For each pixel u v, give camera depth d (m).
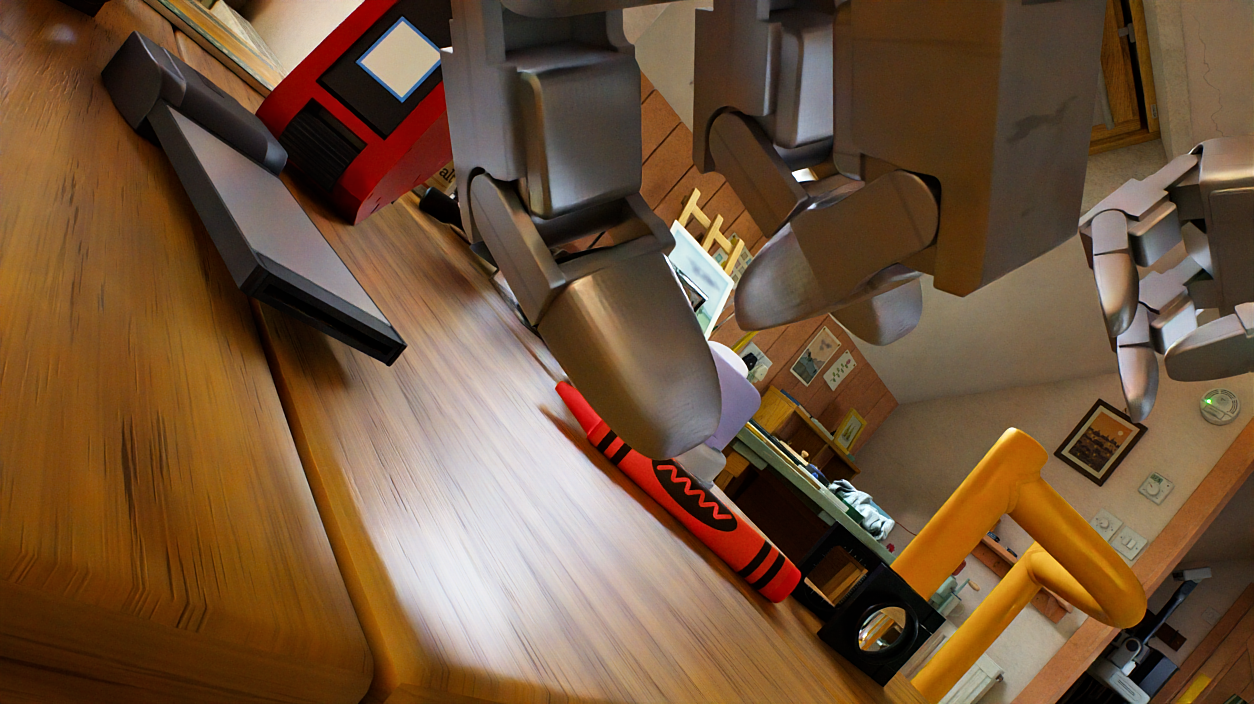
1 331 0.065
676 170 2.033
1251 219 0.292
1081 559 1.161
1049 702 2.365
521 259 0.130
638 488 0.251
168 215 0.127
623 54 0.123
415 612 0.083
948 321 2.584
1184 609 4.416
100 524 0.056
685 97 1.891
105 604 0.051
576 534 0.155
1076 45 0.088
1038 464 1.144
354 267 0.209
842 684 0.221
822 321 2.654
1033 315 2.472
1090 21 0.088
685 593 0.179
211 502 0.071
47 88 0.130
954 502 1.171
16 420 0.057
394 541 0.094
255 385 0.100
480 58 0.116
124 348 0.081
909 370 2.915
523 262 0.130
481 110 0.122
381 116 0.242
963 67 0.083
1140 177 1.932
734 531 0.247
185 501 0.067
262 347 0.115
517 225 0.127
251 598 0.064
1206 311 2.289
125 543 0.057
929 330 2.651
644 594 0.154
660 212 2.075
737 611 0.203
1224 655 4.174
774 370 2.644
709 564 0.230
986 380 2.894
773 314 0.129
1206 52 1.499
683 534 0.240
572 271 0.127
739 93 0.154
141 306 0.092
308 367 0.120
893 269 0.110
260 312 0.128
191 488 0.070
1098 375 2.732
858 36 0.093
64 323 0.075
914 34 0.087
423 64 0.247
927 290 2.448
